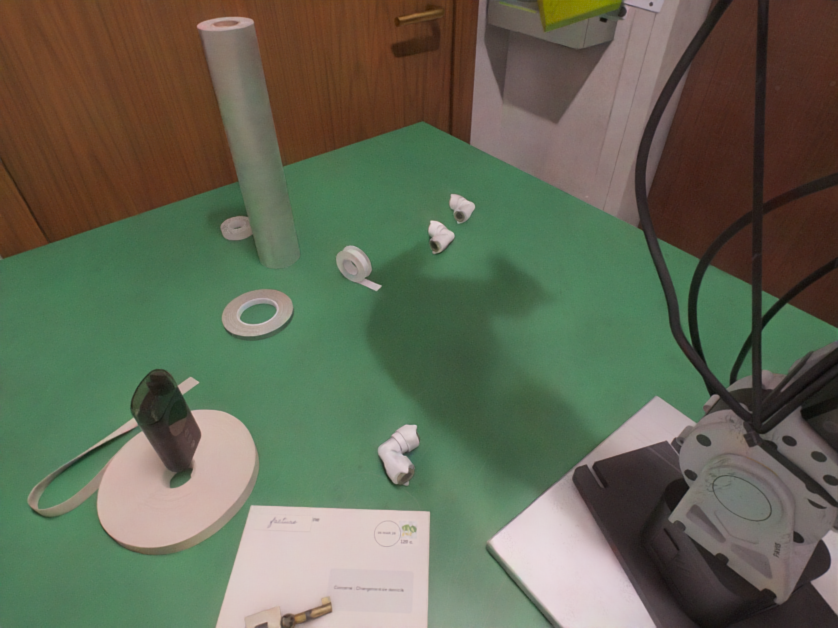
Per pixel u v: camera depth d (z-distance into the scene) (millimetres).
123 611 400
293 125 1028
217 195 877
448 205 846
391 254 746
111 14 752
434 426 526
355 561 425
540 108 1294
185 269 725
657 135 1148
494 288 687
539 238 773
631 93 1075
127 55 791
